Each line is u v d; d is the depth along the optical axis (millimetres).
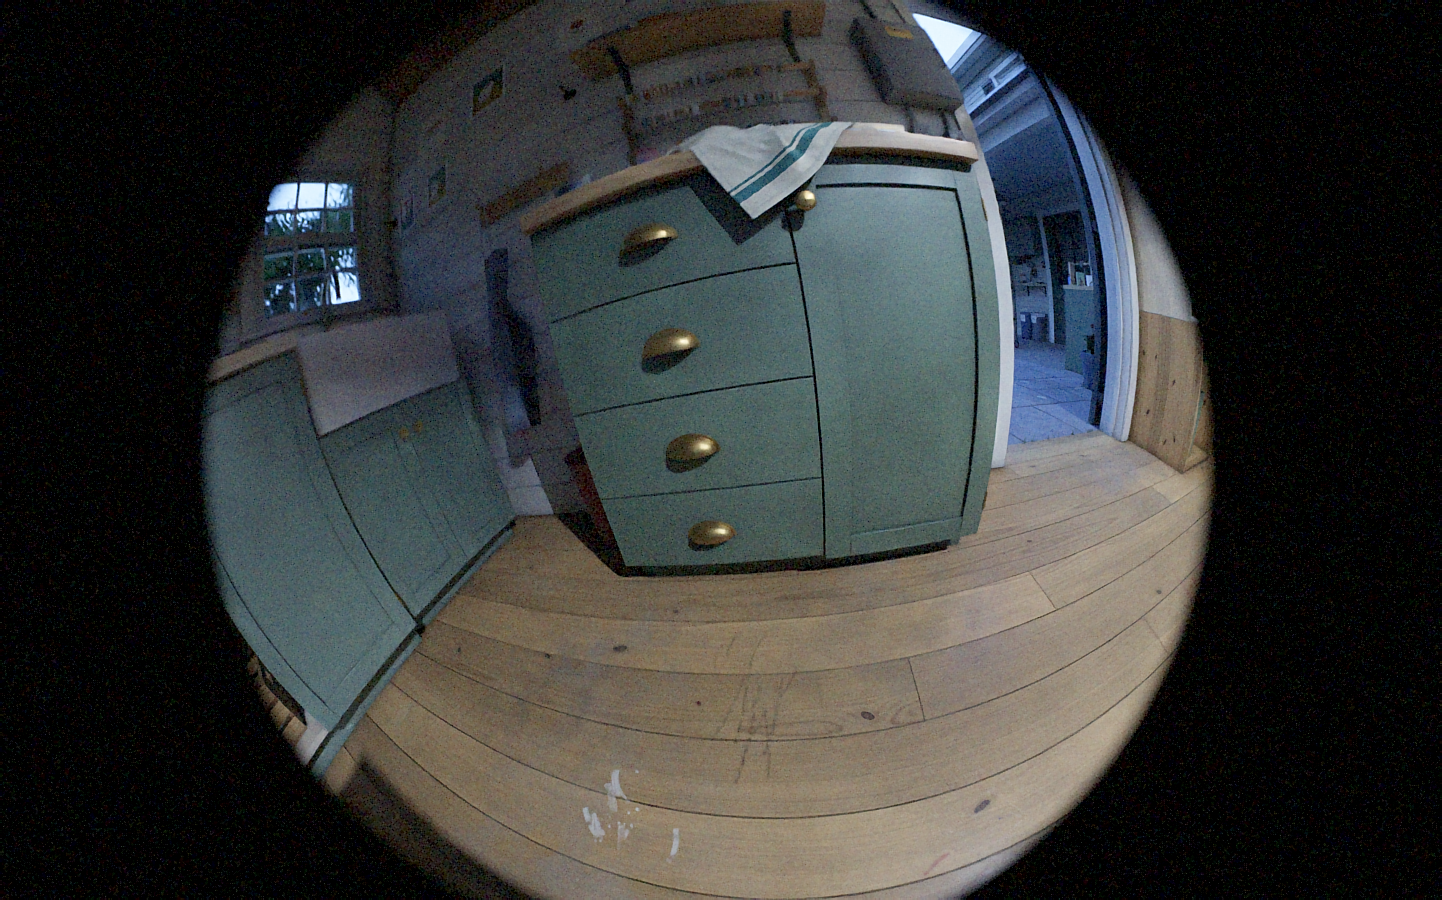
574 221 466
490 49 449
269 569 231
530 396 1074
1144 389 549
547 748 403
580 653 625
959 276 409
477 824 224
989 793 178
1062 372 1760
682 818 288
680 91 603
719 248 462
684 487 643
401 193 775
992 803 160
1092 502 561
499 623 726
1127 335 558
